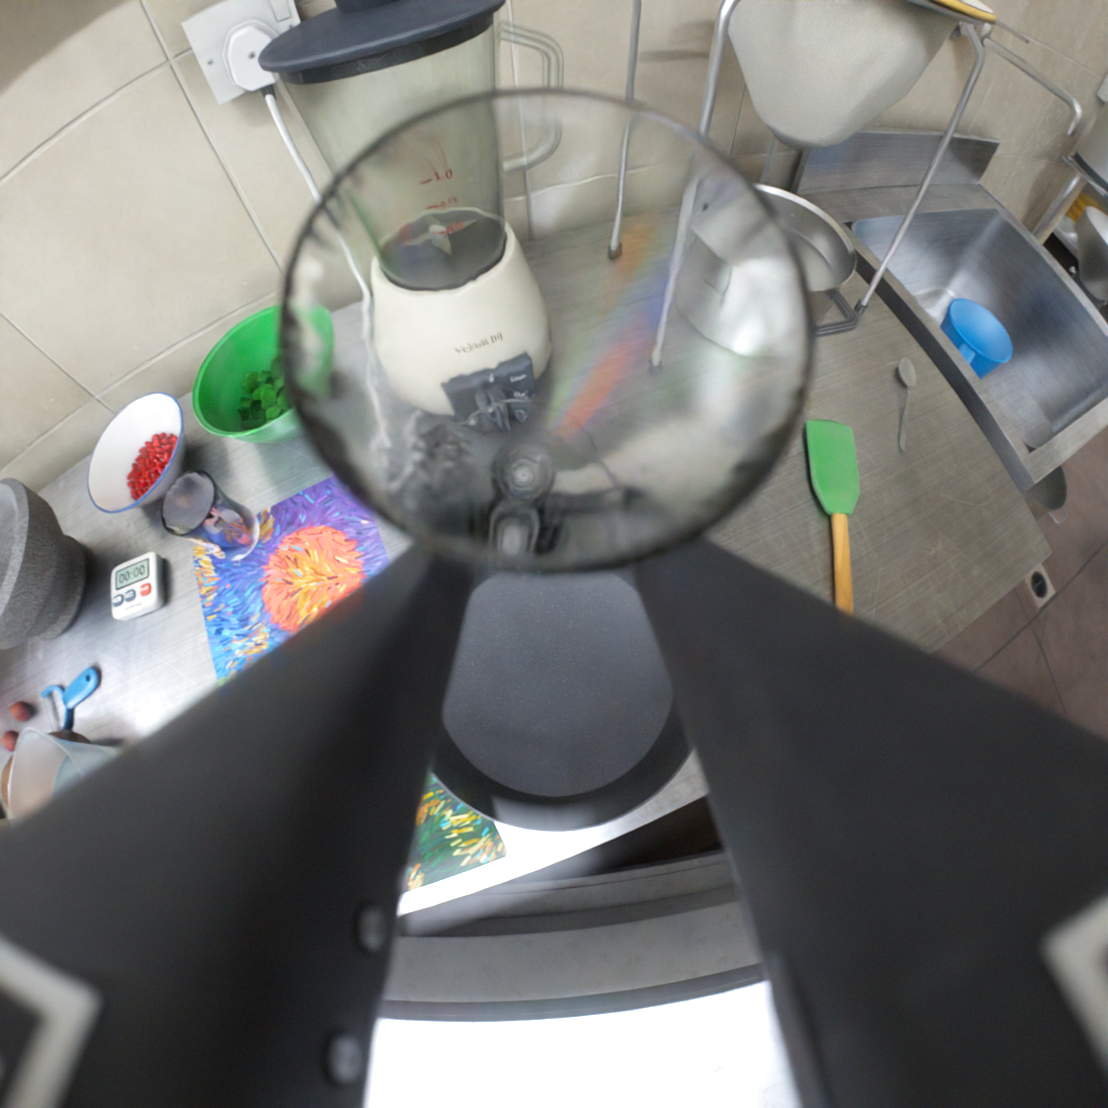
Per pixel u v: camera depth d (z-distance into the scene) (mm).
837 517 451
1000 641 1158
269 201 415
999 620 1178
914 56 195
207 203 379
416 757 52
